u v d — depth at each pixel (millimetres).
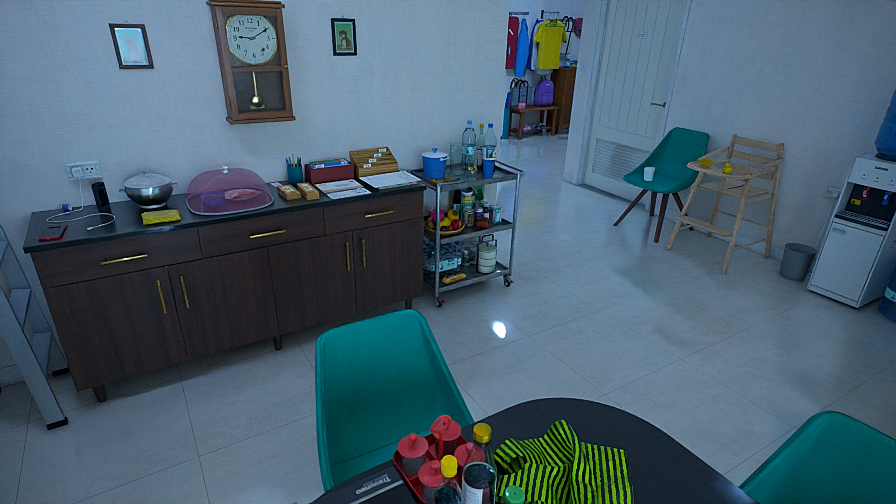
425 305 3394
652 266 4019
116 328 2367
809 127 3825
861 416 2567
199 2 2451
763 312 3435
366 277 2975
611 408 1454
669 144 4684
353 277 2928
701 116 4493
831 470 1324
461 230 3375
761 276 3913
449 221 3382
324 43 2807
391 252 3003
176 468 2165
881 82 3438
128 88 2429
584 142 5702
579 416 1421
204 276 2486
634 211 5147
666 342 3084
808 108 3808
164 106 2528
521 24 7603
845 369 2904
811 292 3706
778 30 3875
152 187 2424
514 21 7447
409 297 3196
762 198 3939
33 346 2462
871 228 3325
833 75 3645
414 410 1761
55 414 2341
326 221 2714
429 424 1758
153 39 2411
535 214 5001
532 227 4692
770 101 4010
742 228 4384
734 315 3389
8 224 2386
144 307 2396
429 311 3328
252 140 2794
